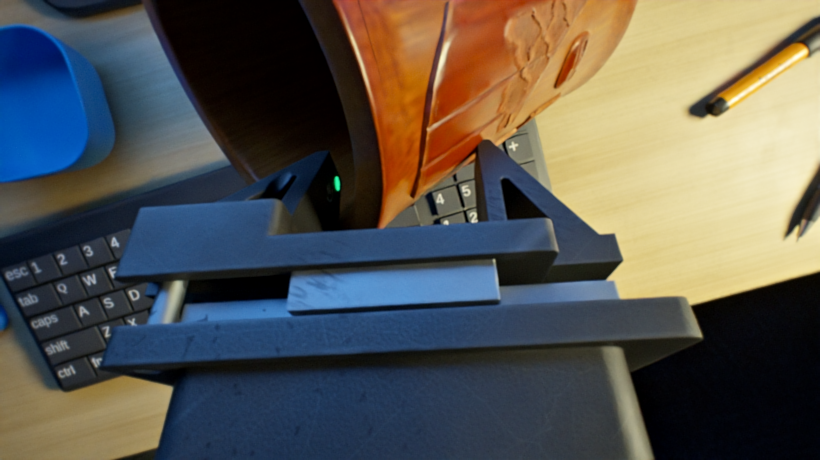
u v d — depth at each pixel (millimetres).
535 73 124
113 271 303
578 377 64
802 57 300
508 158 117
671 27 309
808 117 320
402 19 80
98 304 307
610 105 316
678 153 321
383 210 96
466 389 65
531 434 61
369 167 89
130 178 316
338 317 68
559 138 318
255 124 158
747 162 323
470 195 302
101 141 283
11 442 341
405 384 66
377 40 75
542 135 318
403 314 68
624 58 311
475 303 72
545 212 105
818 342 1130
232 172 296
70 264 300
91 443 343
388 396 65
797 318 1120
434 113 91
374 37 74
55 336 315
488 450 60
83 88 269
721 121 319
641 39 310
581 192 324
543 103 157
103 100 290
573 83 175
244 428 64
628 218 327
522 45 109
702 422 1154
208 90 147
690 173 324
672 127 319
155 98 309
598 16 142
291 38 164
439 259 74
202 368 69
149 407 340
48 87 301
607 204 325
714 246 331
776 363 1136
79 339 312
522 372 65
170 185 297
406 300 72
